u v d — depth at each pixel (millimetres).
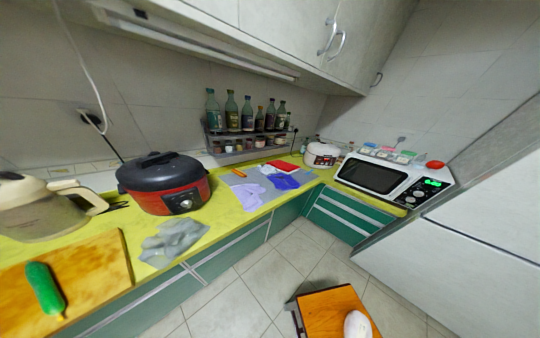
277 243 1171
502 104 709
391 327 775
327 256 1114
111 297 316
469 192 492
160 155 505
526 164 395
